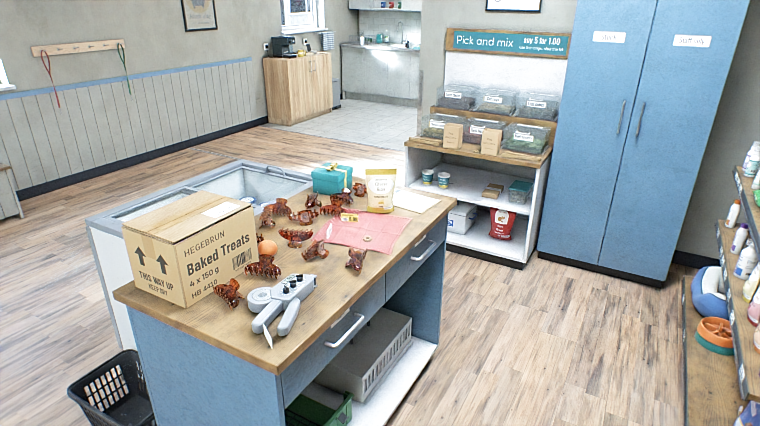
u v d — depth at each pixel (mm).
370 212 1963
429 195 2134
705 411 1983
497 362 2461
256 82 6457
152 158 5312
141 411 2150
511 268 3296
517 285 3106
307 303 1392
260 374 1243
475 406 2199
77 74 4443
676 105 2641
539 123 3218
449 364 2444
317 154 5528
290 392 1294
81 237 3645
